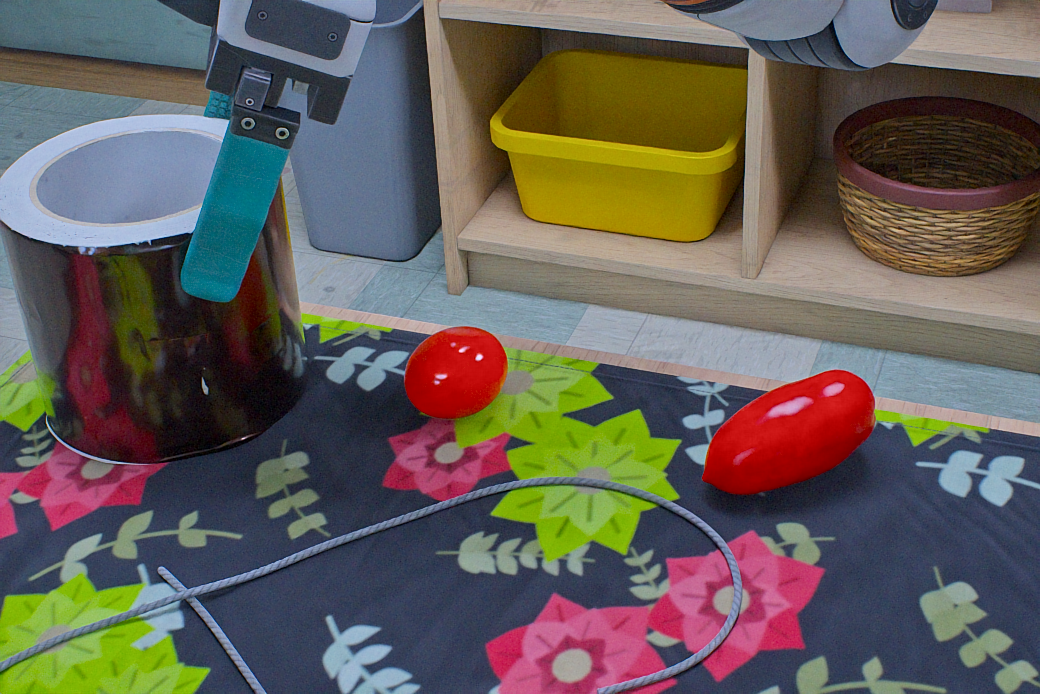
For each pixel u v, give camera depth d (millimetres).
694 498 606
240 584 577
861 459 621
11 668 547
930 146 2109
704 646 541
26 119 2668
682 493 608
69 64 2851
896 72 2128
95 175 660
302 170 2181
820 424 588
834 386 596
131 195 673
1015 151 2042
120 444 633
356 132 2111
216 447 641
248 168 560
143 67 2825
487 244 2083
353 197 2178
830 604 555
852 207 1974
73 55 2884
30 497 625
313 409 665
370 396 671
